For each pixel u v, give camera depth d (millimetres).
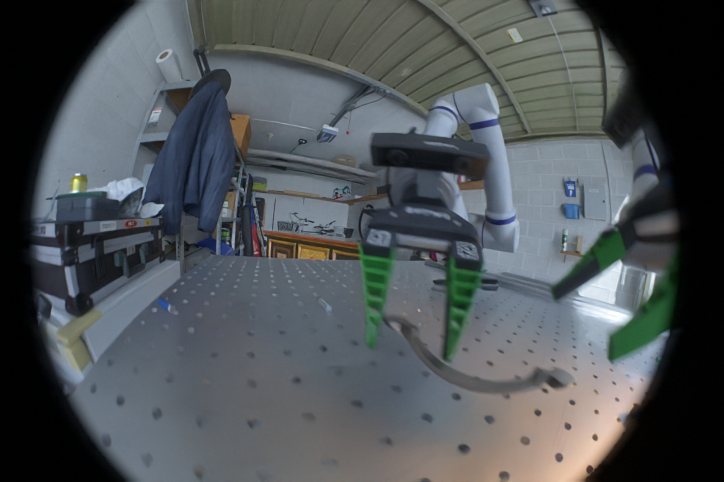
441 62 719
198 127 565
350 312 358
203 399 93
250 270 536
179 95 546
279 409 117
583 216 737
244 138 1713
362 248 179
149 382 69
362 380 176
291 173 4211
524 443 51
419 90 1080
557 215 997
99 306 87
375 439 98
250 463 54
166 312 192
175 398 75
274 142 2568
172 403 68
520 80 546
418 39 580
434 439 92
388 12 420
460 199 302
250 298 343
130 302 181
